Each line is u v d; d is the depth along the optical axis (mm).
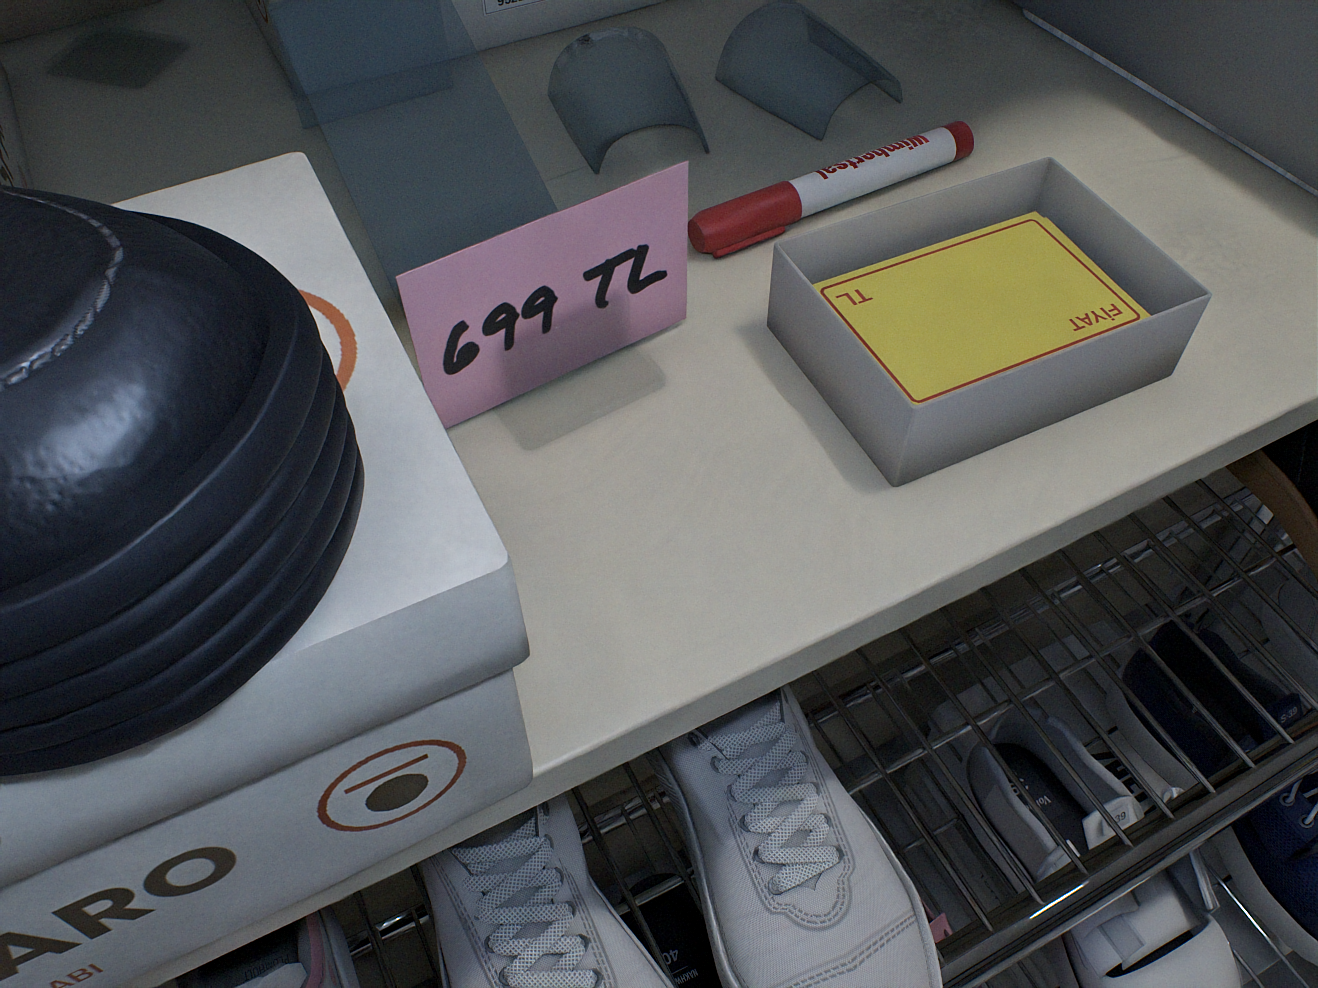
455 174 471
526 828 423
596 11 549
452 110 503
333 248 261
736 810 445
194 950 276
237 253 184
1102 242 402
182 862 234
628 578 338
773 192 433
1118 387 380
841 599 333
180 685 167
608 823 805
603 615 330
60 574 145
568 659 320
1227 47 463
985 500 358
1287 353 402
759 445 373
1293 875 712
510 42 539
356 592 199
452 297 334
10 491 141
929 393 356
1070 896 492
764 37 544
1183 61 485
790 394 388
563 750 302
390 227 448
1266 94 457
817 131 491
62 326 147
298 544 174
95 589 145
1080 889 494
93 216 167
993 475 364
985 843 780
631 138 488
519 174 471
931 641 899
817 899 439
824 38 544
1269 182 469
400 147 484
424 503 212
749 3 566
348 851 267
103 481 146
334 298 250
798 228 447
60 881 216
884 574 339
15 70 530
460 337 347
